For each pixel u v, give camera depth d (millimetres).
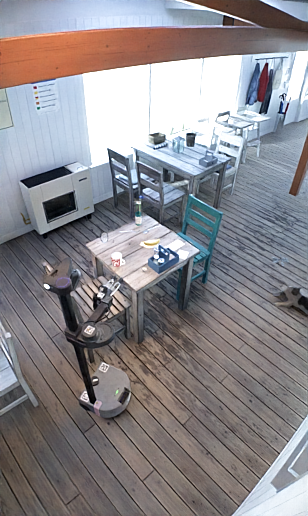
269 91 6013
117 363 2595
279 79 6106
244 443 2116
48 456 2018
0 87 1307
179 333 2836
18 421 2191
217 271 3476
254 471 1968
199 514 1773
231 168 4469
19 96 3063
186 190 4871
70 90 3410
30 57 1327
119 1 3225
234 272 3468
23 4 2624
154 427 2202
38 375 2486
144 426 2206
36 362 2576
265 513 1014
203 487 1897
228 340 2789
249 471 1968
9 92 2974
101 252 2533
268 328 2894
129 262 2448
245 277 3411
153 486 1900
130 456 2044
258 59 5287
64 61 1443
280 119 6737
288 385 2456
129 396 2293
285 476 1171
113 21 3309
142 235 2719
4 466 1944
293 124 7633
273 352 2695
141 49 1694
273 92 6338
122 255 2509
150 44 1716
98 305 1843
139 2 3386
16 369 1925
